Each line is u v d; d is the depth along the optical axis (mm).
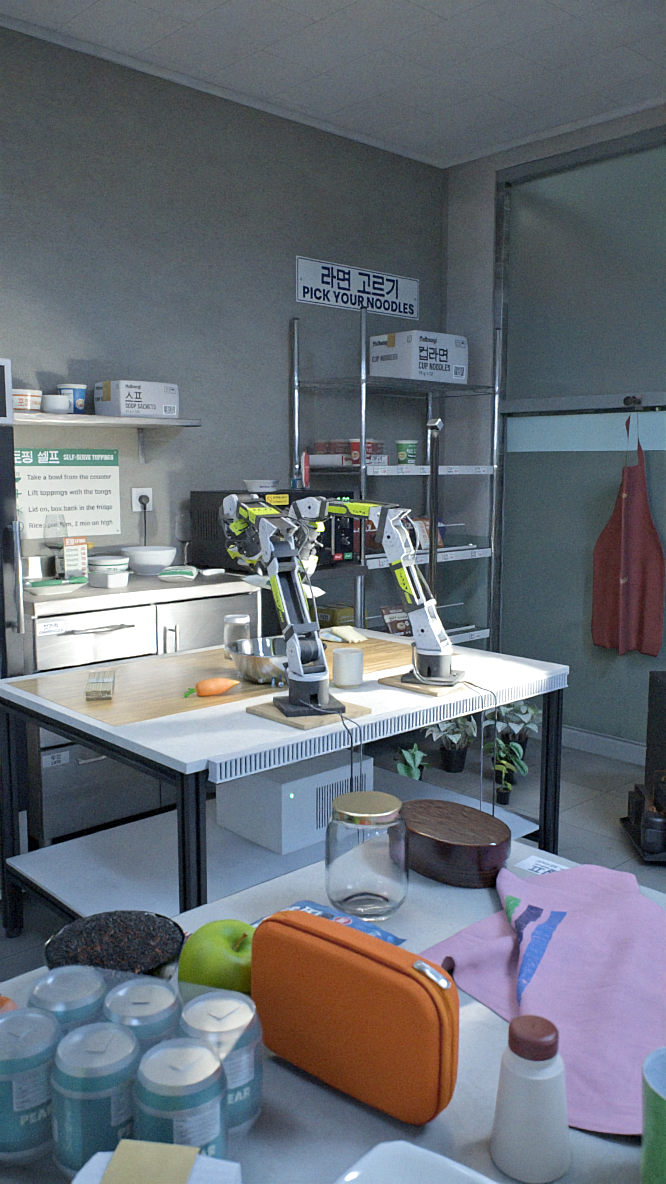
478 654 2926
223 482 3902
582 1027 898
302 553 2638
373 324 4398
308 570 2706
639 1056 861
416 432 4669
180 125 3604
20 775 2765
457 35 3245
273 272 3973
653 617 4007
